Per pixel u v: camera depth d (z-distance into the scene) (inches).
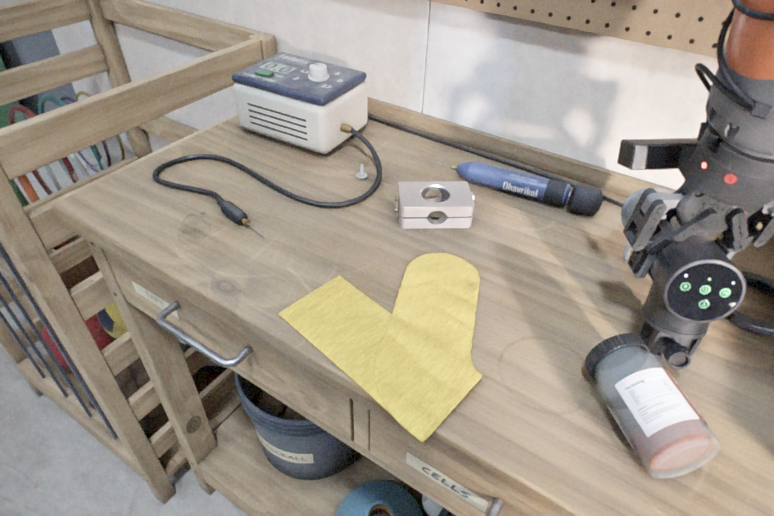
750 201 16.80
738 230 18.92
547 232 27.63
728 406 19.55
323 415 25.34
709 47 24.00
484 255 26.02
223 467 47.05
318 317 22.34
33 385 58.02
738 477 17.41
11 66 95.91
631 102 28.00
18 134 26.98
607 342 18.98
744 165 16.10
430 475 22.39
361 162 32.76
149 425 48.15
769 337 22.28
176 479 52.41
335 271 24.81
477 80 32.34
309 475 45.63
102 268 31.73
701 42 24.07
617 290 24.30
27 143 27.52
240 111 34.00
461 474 20.87
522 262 25.68
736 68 14.78
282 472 46.64
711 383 20.35
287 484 46.01
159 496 49.19
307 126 31.78
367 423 23.31
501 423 18.75
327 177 31.28
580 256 26.15
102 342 54.02
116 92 30.66
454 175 31.84
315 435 40.09
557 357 21.14
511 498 19.72
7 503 50.17
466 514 22.54
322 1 35.59
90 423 50.17
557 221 28.42
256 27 40.32
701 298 18.48
